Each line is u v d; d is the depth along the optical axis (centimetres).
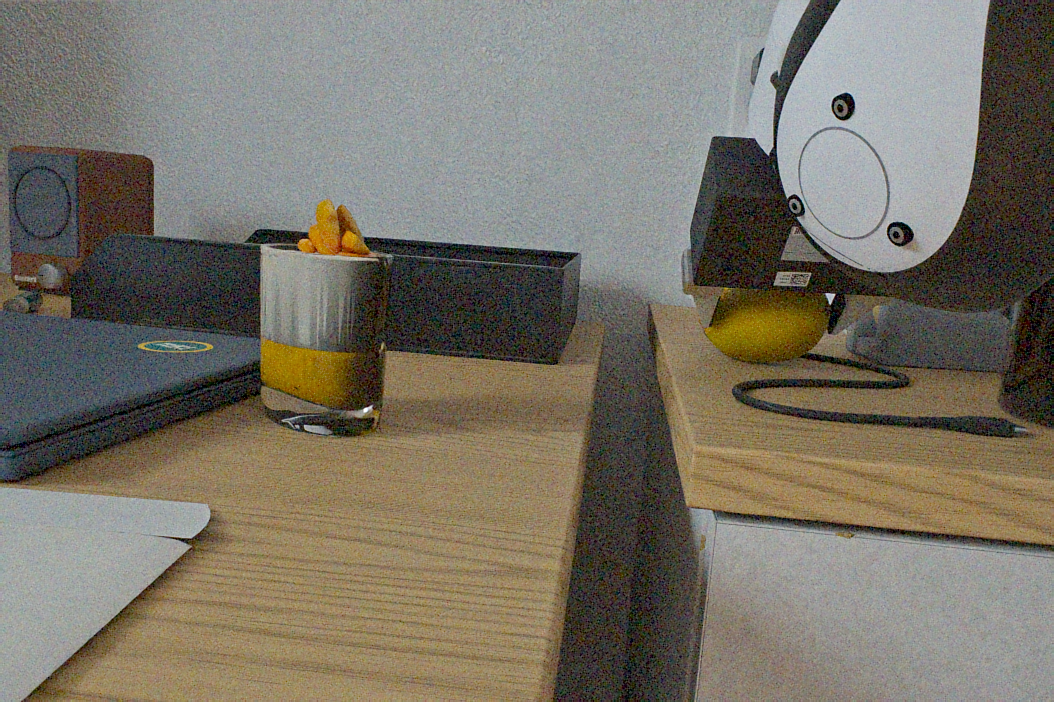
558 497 32.1
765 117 38.7
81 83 90.9
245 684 18.5
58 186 74.2
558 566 25.9
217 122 90.0
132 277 61.7
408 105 87.7
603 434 90.7
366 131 88.5
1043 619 32.9
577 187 87.1
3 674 17.5
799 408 39.0
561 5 84.6
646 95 85.1
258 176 90.4
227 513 28.2
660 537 58.0
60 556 22.9
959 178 21.9
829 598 33.7
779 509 33.0
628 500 91.5
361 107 88.2
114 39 89.9
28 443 29.8
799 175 25.6
